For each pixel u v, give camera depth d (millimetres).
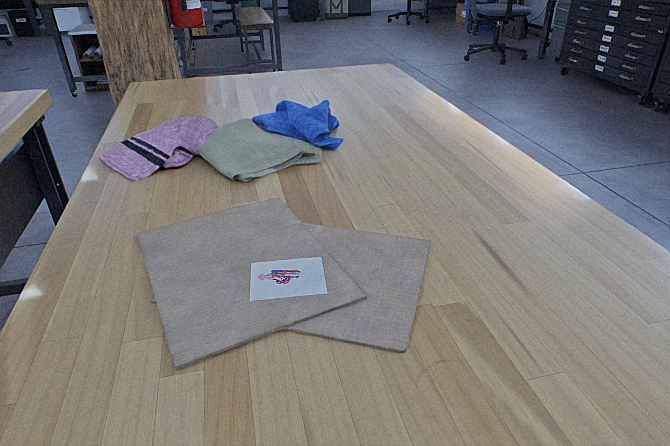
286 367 466
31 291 574
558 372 455
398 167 860
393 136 993
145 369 467
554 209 721
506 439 396
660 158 2705
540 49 4816
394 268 594
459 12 6777
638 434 397
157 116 1132
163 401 434
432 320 519
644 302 538
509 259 613
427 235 665
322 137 939
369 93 1264
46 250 650
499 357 472
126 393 443
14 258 1965
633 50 3560
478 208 727
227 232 666
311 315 518
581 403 424
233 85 1357
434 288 565
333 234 665
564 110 3457
